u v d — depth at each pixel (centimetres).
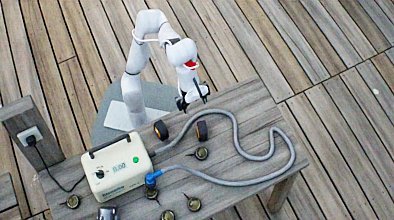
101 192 171.1
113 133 233.2
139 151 176.3
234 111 201.4
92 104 276.4
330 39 298.4
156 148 193.4
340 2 315.4
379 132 263.9
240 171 187.7
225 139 194.9
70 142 264.1
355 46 295.7
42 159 180.2
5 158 259.2
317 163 255.4
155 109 238.5
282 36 299.9
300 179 251.0
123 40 299.8
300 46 295.5
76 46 298.3
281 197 221.3
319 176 251.5
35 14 313.6
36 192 248.9
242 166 188.8
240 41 297.8
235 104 203.1
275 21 305.9
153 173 174.5
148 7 315.4
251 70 286.7
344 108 272.5
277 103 275.4
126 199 182.5
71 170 188.7
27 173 254.6
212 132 196.6
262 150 192.1
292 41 297.5
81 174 187.9
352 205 242.3
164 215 177.3
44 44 299.9
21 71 289.6
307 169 253.8
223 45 296.4
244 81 208.9
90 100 277.8
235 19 306.9
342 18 307.7
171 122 199.3
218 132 196.6
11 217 174.1
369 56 291.7
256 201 245.5
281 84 281.4
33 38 302.8
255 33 300.9
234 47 295.5
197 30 302.6
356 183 248.6
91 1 317.7
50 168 189.2
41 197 247.5
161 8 312.6
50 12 314.0
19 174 255.3
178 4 314.1
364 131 264.5
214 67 288.1
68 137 265.7
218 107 202.5
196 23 305.6
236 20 306.5
